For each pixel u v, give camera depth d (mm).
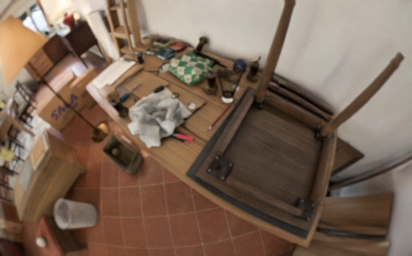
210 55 824
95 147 1302
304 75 625
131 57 850
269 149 482
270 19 512
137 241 855
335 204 801
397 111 346
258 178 429
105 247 761
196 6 639
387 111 395
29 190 480
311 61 546
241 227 972
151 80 707
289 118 552
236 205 404
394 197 353
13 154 737
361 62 379
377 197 477
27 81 1866
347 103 555
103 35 1166
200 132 549
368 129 541
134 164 1147
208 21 689
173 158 492
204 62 713
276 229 360
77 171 1029
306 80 638
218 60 795
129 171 1107
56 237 469
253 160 462
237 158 466
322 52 480
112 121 1494
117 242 816
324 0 315
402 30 153
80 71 2157
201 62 685
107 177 1140
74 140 1328
